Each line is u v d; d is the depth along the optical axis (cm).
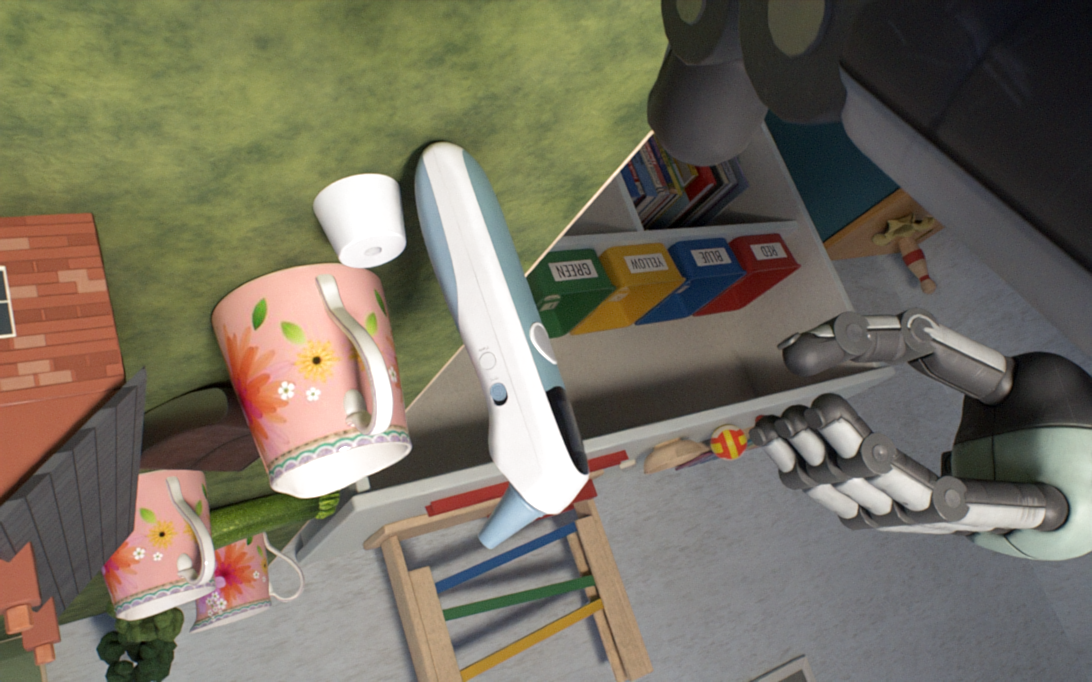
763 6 6.6
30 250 27.5
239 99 26.1
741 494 174.6
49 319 26.9
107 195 28.4
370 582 130.4
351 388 36.8
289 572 125.3
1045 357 35.1
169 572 57.3
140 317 37.3
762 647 160.9
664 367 176.7
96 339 27.3
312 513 78.9
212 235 32.9
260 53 24.6
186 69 24.2
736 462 177.6
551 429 27.9
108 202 28.7
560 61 30.0
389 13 24.8
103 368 27.1
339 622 125.8
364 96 28.1
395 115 29.7
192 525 56.7
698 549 163.3
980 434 36.7
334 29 24.7
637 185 154.9
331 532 107.8
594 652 143.6
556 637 141.5
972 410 37.6
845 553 181.8
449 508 110.5
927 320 35.1
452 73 28.5
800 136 201.4
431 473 141.1
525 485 27.7
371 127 29.8
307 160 30.4
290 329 36.7
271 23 23.6
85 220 28.8
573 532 133.5
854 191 190.7
